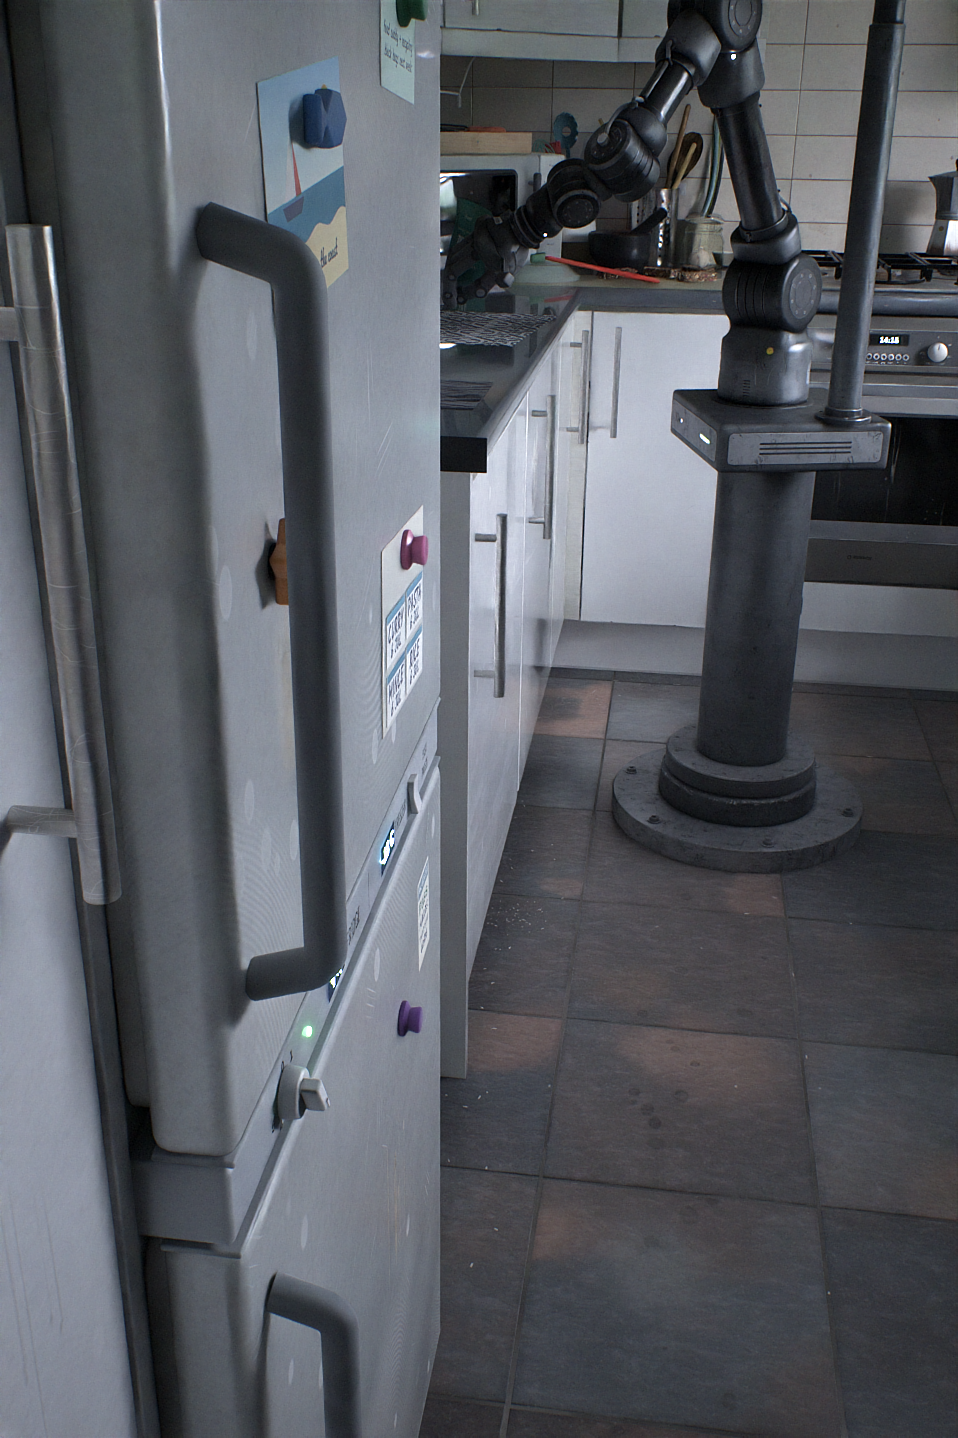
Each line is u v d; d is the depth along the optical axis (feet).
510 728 7.558
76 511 1.550
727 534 8.162
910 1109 6.377
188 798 1.949
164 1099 2.163
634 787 9.044
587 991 7.202
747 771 8.563
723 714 8.548
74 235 1.668
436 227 3.394
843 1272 5.476
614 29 10.212
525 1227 5.672
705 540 10.673
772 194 7.357
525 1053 6.721
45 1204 1.903
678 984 7.271
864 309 7.218
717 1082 6.536
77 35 1.578
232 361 1.916
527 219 6.861
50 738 1.820
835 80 11.111
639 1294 5.361
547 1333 5.184
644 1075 6.577
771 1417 4.863
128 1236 2.212
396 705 3.242
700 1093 6.461
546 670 9.701
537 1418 4.848
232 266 1.765
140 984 2.093
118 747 1.937
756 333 7.749
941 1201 5.839
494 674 5.911
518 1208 5.769
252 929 2.198
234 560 1.982
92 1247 2.082
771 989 7.240
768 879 8.285
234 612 1.998
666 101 6.642
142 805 1.962
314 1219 2.778
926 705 10.771
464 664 5.715
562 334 8.454
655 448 10.453
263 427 2.080
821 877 8.312
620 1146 6.123
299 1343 2.719
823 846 8.399
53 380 1.485
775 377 7.714
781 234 7.451
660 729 10.289
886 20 6.704
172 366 1.722
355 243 2.579
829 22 10.960
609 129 6.575
